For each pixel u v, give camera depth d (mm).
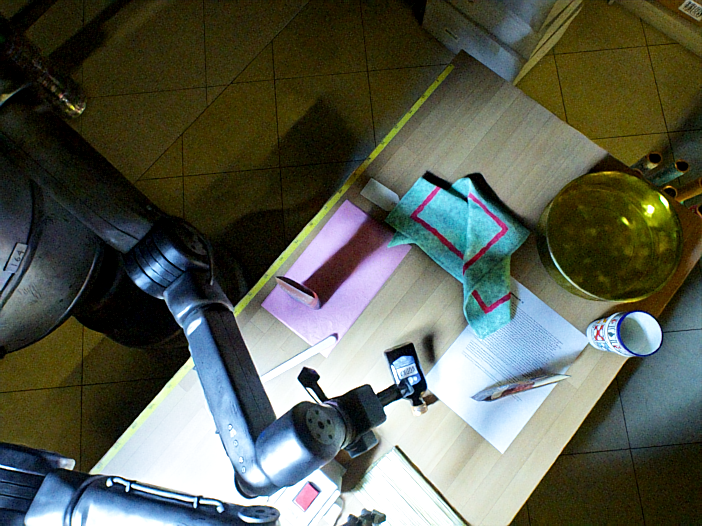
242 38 1990
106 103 1943
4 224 565
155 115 1929
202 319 577
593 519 1611
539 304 859
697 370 1700
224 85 1951
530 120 929
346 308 864
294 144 1894
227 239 1823
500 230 863
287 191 1856
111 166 594
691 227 883
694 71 1927
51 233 652
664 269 832
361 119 1910
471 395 830
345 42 1979
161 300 1157
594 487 1630
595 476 1637
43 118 532
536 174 908
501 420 821
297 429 451
